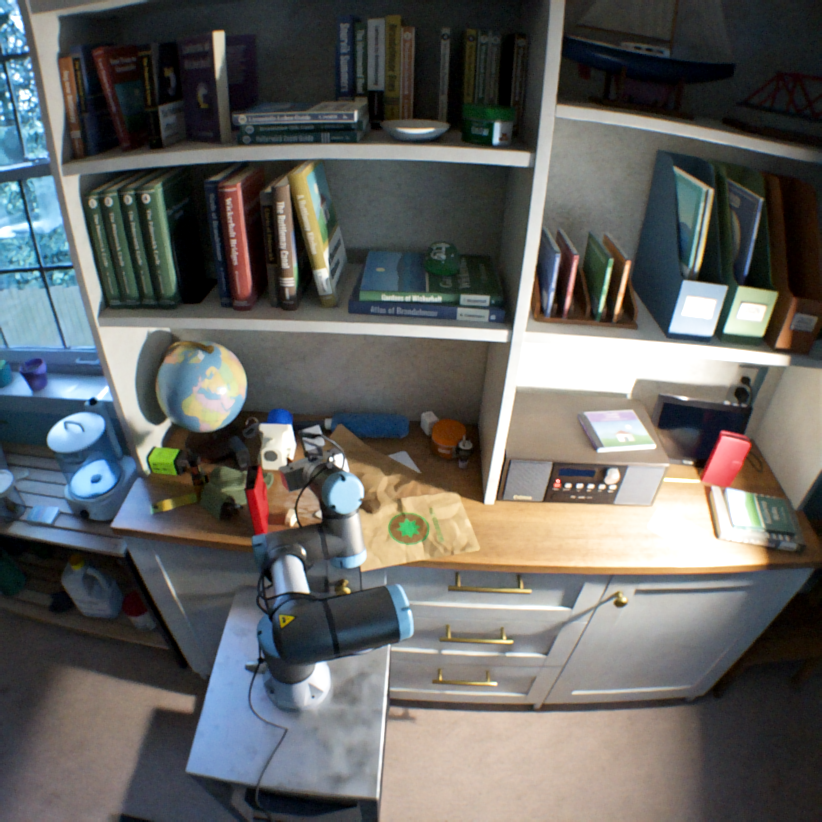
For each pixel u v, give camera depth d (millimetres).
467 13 822
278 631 626
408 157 748
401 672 1384
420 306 926
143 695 1516
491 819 1243
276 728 881
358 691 948
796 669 1519
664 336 907
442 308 923
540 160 727
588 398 1238
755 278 896
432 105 933
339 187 1046
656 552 1034
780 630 1403
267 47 882
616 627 1187
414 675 1390
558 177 992
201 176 1046
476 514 1131
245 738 861
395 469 1236
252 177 895
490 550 1053
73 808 1194
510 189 968
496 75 789
